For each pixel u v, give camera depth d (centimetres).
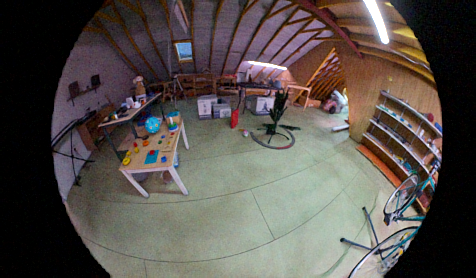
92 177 55.6
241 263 50.1
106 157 96.5
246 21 193.9
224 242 64.6
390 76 94.4
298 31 221.3
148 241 44.3
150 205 74.3
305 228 75.2
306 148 184.7
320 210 89.7
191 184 108.5
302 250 56.9
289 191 113.0
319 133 239.9
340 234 60.7
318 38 220.0
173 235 58.9
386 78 107.1
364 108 190.6
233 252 57.9
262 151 169.1
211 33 219.9
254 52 337.0
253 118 266.6
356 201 89.3
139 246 35.7
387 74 100.5
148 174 103.9
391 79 94.5
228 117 258.7
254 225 80.4
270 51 334.0
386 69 98.1
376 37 55.9
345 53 192.8
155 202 79.1
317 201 99.7
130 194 73.4
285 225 80.0
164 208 77.4
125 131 167.6
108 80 125.7
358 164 151.1
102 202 43.9
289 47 306.1
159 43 187.7
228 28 212.8
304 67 363.0
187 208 84.7
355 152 184.7
